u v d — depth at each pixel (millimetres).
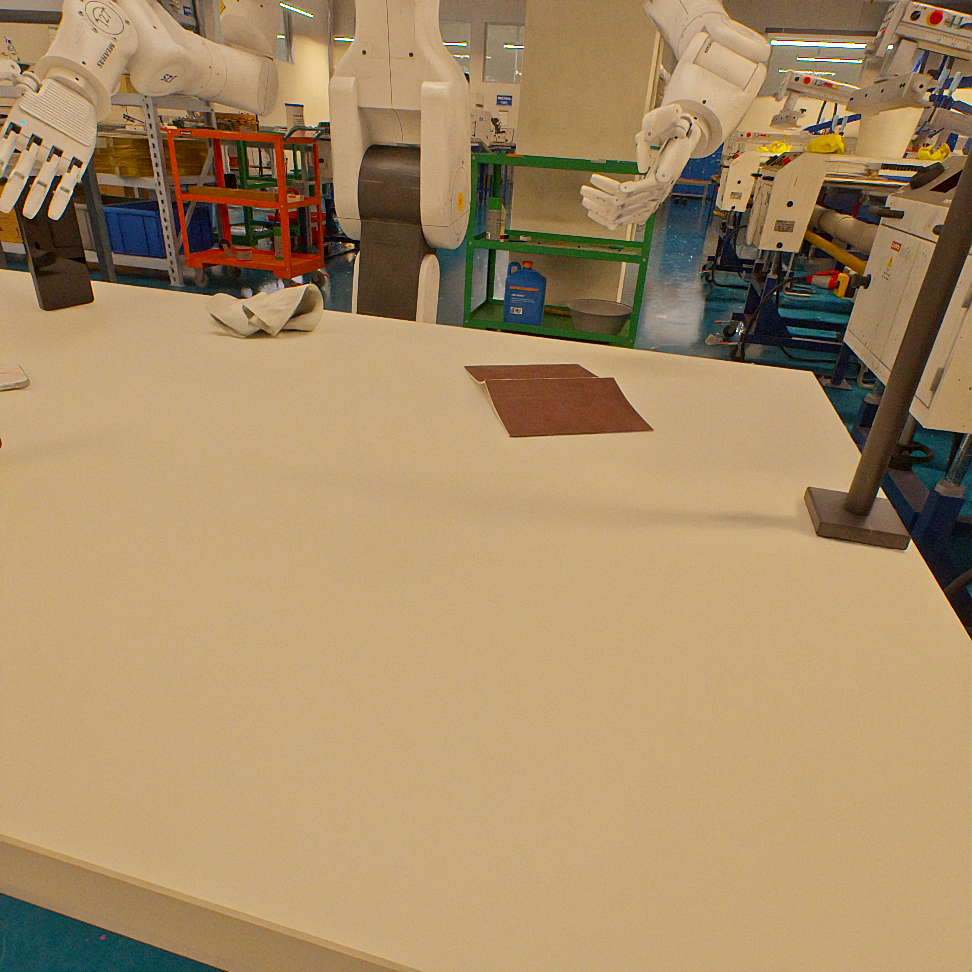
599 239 3265
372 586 393
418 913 230
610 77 3060
